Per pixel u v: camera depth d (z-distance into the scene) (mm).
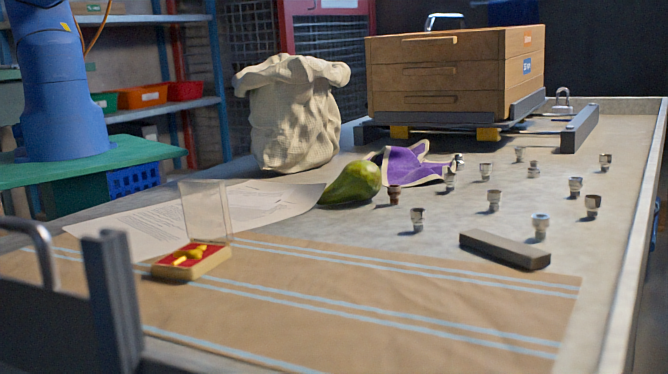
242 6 3874
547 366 391
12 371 431
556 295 490
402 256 598
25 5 1064
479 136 1118
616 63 3202
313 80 969
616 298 396
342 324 465
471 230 625
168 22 2950
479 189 825
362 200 802
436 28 3648
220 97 3125
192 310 507
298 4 3031
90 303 351
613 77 3226
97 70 2943
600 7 3174
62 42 1051
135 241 694
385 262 585
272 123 967
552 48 3344
